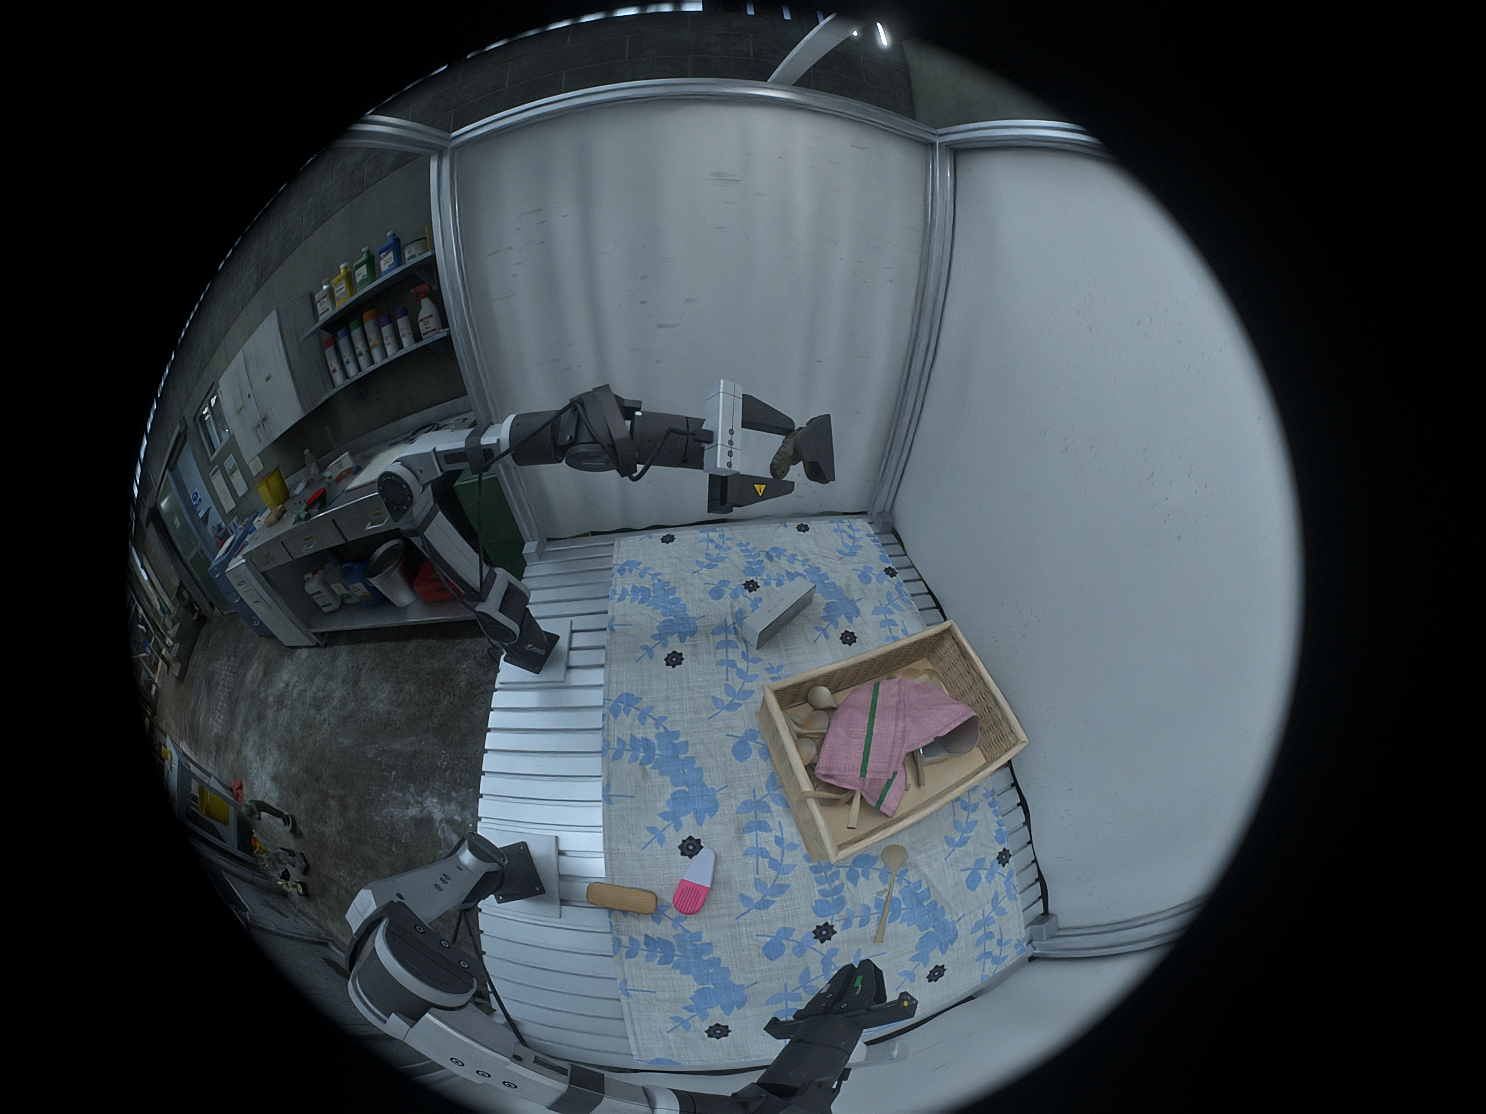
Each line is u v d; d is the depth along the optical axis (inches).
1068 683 14.29
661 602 28.82
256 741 32.48
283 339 17.43
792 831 17.37
